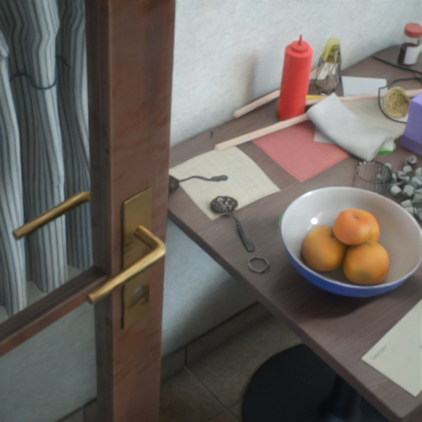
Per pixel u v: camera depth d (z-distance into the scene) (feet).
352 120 6.043
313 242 4.857
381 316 4.852
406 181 5.634
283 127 5.965
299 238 5.071
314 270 4.964
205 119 5.950
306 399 7.355
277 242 5.220
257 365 7.656
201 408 7.298
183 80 5.588
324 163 5.780
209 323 7.516
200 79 5.689
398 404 4.434
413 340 4.737
